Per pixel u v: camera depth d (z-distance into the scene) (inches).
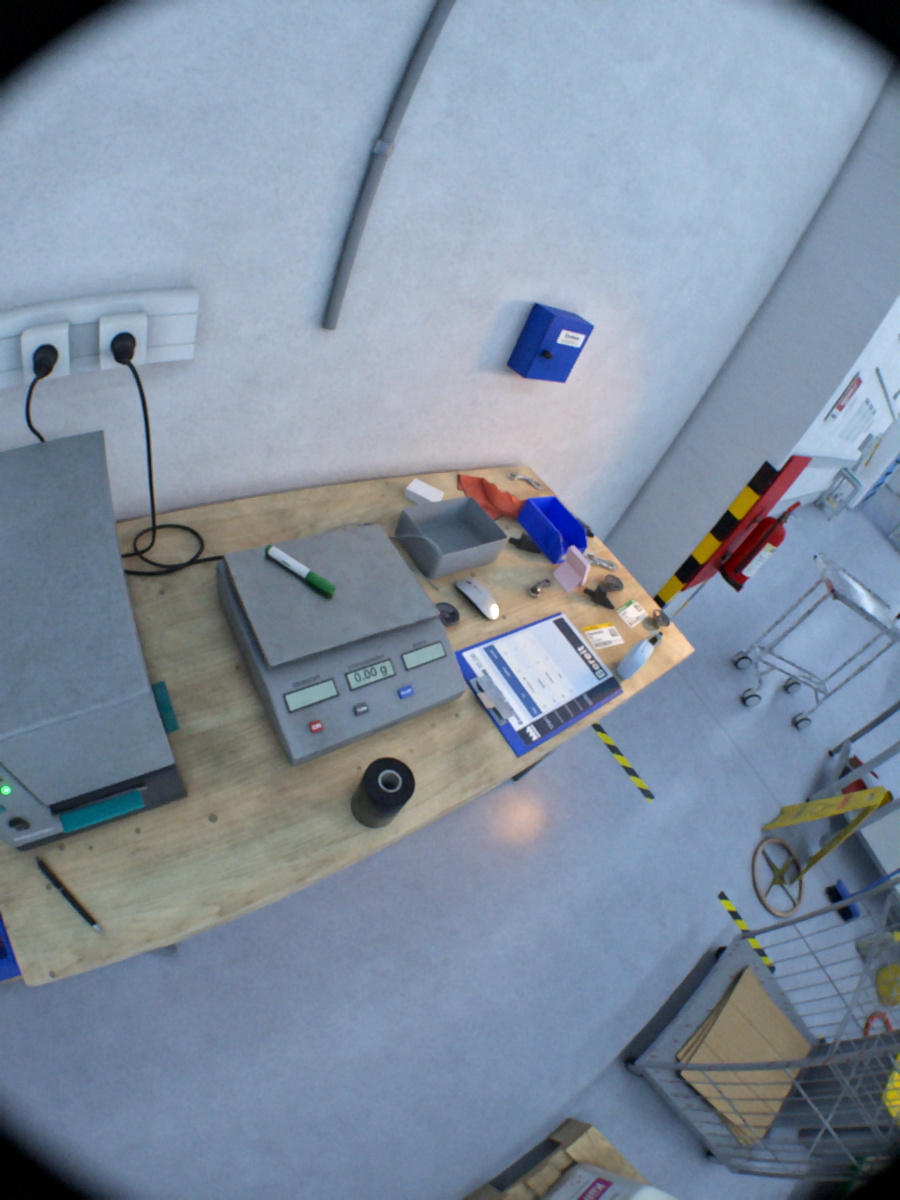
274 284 26.86
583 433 62.38
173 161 16.38
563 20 16.85
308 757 26.12
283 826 24.02
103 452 20.53
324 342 32.86
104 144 13.00
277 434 37.07
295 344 31.60
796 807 81.31
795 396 60.34
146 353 23.31
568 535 50.23
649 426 70.66
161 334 23.04
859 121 30.30
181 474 34.10
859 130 31.93
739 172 35.13
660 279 45.24
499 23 16.31
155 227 19.05
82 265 17.87
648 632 46.32
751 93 25.49
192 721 25.67
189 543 33.61
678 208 37.18
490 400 48.15
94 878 17.83
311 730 26.15
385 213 26.61
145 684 14.71
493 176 27.54
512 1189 27.86
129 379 25.61
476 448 53.10
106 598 15.98
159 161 15.88
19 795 13.57
